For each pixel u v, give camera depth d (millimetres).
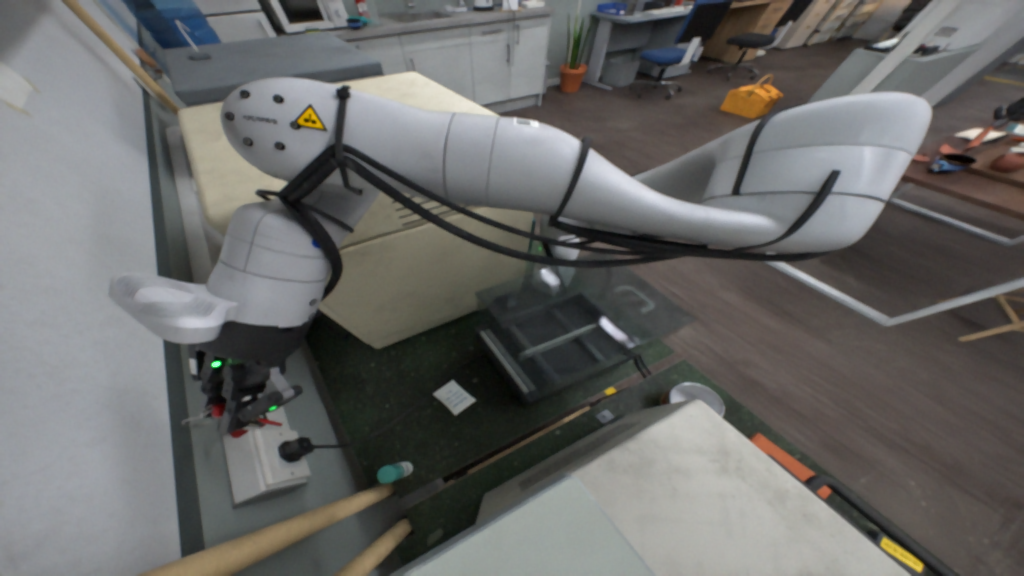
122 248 441
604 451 364
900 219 2115
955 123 3016
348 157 169
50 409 247
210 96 620
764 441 577
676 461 347
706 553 297
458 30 2502
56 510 214
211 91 614
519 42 2787
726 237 192
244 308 218
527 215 520
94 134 568
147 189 613
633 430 398
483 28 2568
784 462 555
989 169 1231
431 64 2623
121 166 581
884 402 1341
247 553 237
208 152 375
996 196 1124
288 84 160
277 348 248
